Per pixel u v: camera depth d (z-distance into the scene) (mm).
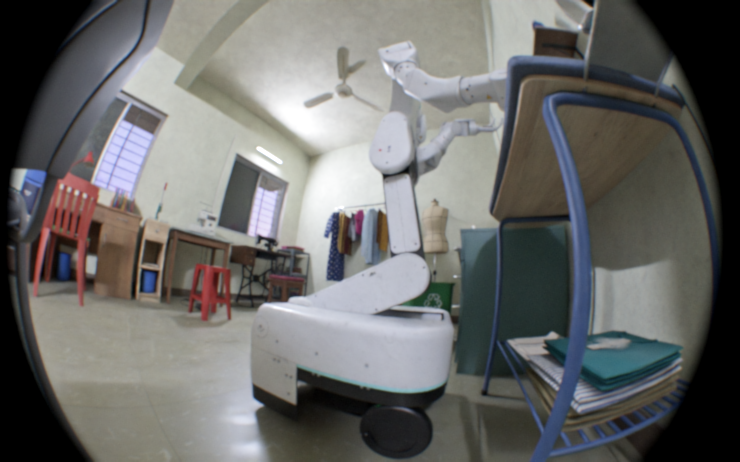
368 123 3168
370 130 3341
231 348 962
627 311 289
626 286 316
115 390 218
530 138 323
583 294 146
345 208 3528
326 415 546
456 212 2705
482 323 931
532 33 570
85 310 461
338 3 1255
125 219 1070
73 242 694
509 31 826
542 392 230
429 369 396
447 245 2364
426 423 352
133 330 642
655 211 189
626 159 235
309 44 1752
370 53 1888
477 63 1756
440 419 524
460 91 439
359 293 632
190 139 1986
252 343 540
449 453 345
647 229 228
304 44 1746
